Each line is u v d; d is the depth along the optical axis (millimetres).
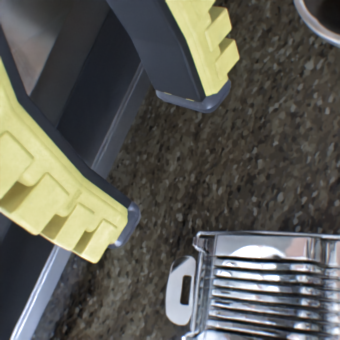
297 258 229
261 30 314
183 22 115
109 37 401
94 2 288
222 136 307
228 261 255
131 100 365
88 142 371
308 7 159
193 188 309
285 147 273
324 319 225
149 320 298
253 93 301
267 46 306
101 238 115
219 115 315
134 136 365
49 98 288
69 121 399
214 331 246
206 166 308
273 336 228
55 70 276
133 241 329
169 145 337
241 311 252
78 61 309
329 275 231
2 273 392
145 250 319
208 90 132
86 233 114
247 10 329
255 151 286
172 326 285
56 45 261
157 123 353
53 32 255
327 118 261
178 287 286
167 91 140
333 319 224
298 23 296
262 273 246
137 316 305
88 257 114
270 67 299
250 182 281
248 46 317
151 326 295
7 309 371
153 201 329
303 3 159
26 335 364
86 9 280
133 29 124
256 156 284
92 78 397
